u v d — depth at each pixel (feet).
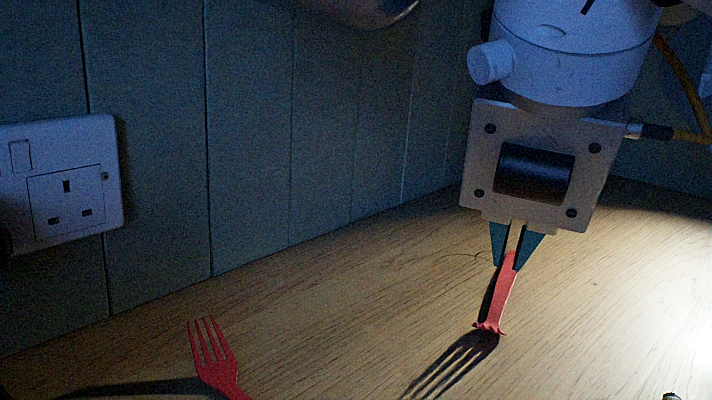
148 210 1.458
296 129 1.773
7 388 1.202
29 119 1.182
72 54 1.209
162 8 1.330
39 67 1.168
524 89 0.891
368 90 1.981
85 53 1.231
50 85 1.194
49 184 1.218
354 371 1.332
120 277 1.454
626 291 1.788
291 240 1.905
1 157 1.134
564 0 0.766
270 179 1.751
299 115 1.765
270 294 1.626
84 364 1.290
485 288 1.741
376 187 2.185
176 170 1.487
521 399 1.281
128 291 1.484
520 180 1.018
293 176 1.823
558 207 1.098
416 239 2.044
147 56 1.336
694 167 2.699
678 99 6.114
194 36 1.413
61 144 1.215
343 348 1.412
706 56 6.546
